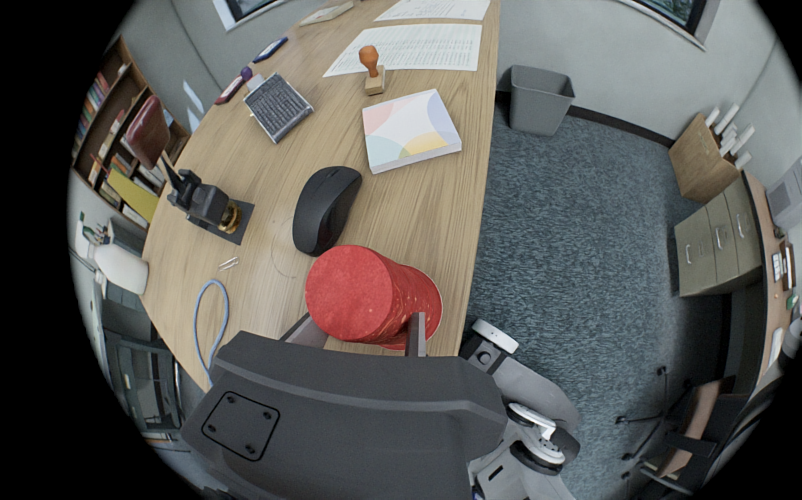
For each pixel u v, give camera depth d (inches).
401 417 1.97
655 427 21.24
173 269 8.90
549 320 38.98
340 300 4.26
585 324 37.85
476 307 41.00
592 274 41.74
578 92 51.62
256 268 8.98
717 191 38.61
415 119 11.07
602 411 29.21
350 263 4.57
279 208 10.23
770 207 13.23
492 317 40.08
